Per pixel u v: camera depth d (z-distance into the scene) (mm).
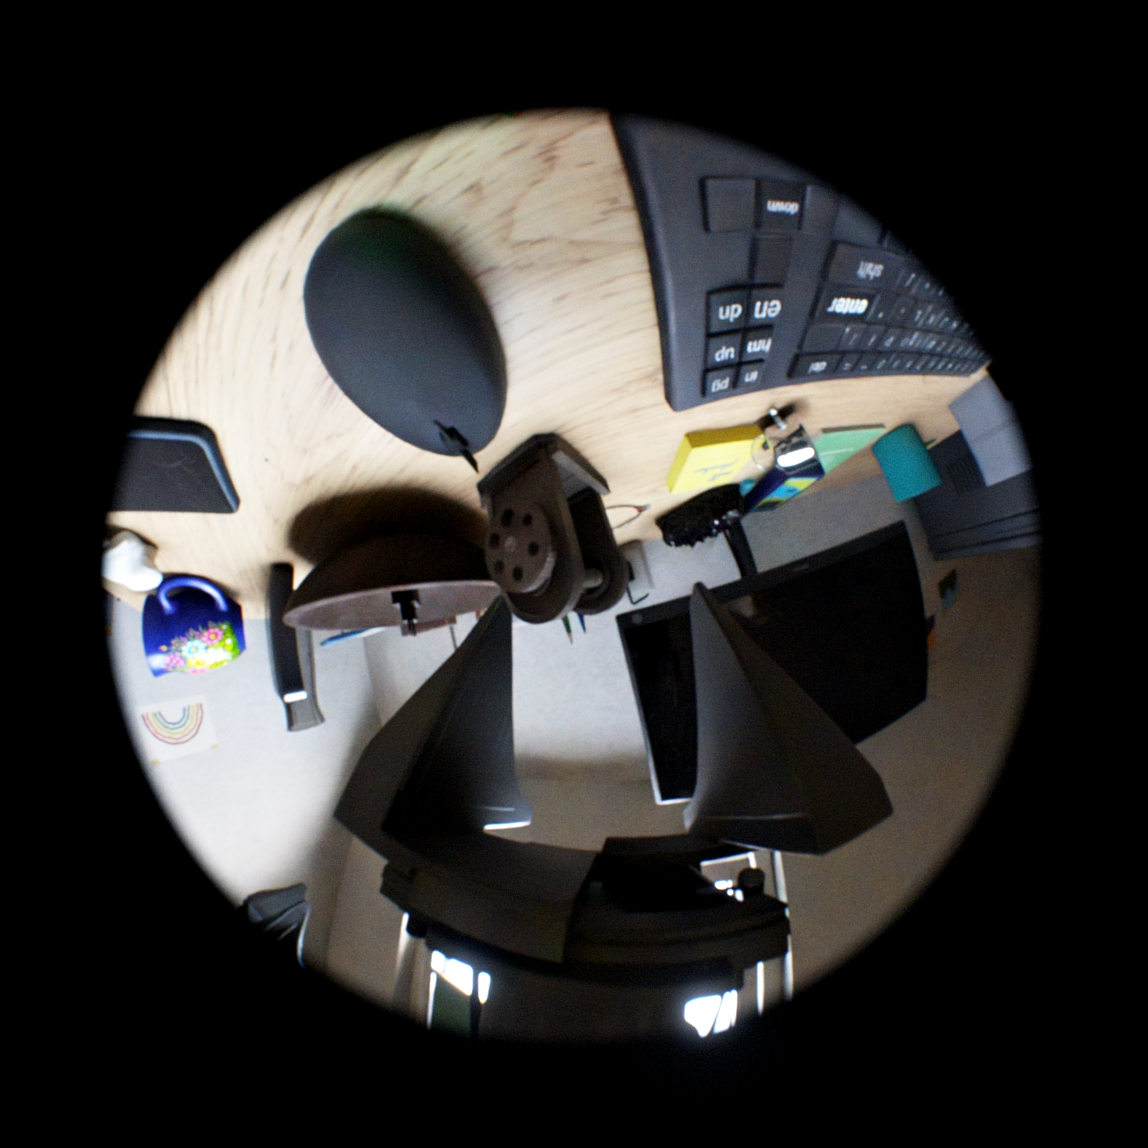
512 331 56
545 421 109
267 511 69
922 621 115
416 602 210
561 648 545
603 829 376
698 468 166
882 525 276
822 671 187
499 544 126
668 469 189
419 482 123
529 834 405
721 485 244
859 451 161
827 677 183
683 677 254
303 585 87
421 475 118
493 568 129
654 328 61
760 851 216
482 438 83
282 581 116
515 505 119
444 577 126
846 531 324
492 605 78
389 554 114
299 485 72
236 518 53
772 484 207
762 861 195
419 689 51
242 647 99
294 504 80
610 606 173
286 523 88
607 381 89
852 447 142
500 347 56
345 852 311
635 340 67
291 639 115
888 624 147
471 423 71
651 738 258
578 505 192
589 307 51
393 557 113
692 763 235
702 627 66
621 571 168
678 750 244
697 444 137
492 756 62
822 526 351
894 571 147
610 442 140
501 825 57
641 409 112
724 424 130
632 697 480
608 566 177
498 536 135
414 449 96
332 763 524
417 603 216
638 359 78
